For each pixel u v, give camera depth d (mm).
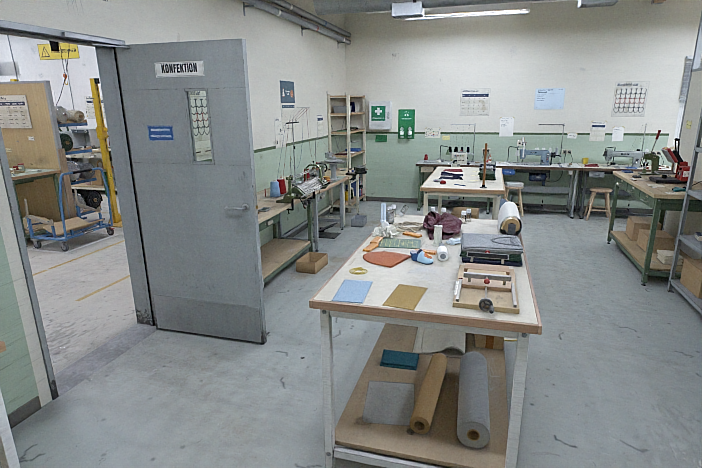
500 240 2373
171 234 3298
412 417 2177
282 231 5749
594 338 3388
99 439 2413
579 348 3253
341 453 2113
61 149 6040
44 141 6050
